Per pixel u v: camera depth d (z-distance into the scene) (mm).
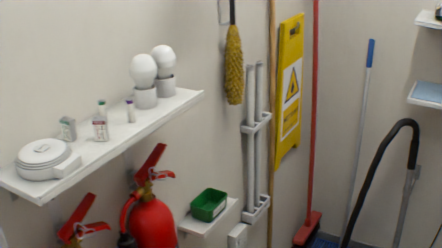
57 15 882
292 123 2028
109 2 1000
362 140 2321
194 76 1353
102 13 989
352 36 2143
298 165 2288
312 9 2061
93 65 1001
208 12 1348
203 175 1509
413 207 2303
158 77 1090
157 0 1140
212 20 1375
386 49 2079
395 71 2096
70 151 835
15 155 860
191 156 1425
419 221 2312
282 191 2167
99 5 976
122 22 1051
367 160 2348
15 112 842
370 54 2091
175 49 1249
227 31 1461
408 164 2032
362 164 2371
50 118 924
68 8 903
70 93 959
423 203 2264
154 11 1140
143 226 1142
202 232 1385
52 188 764
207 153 1504
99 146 900
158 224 1147
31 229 927
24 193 762
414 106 2109
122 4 1037
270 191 1966
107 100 1063
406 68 2062
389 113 2191
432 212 2254
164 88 1089
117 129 963
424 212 2279
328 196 2553
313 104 2100
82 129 969
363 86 2211
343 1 2097
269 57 1735
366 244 2475
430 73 2008
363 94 2154
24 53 833
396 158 2257
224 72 1496
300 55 1940
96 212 1101
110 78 1057
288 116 1967
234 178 1706
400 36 2019
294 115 2028
